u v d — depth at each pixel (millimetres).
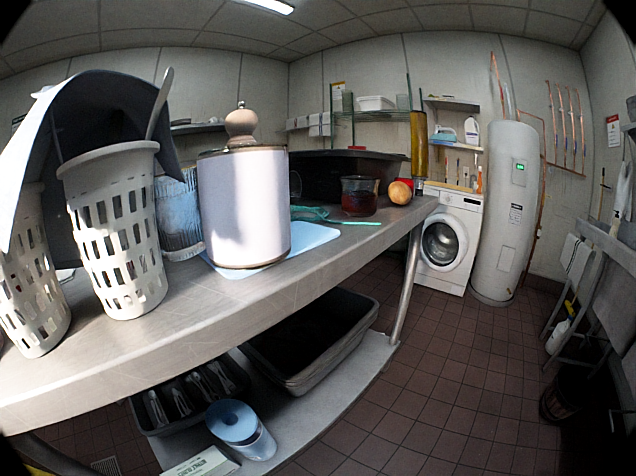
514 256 1150
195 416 420
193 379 637
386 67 1845
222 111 2234
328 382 722
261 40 1812
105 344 85
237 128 318
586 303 342
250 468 327
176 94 1673
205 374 612
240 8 1028
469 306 1383
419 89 1702
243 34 1570
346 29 1622
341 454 525
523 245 1096
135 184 113
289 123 2844
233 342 161
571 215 890
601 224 313
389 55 1745
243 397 612
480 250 1499
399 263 2193
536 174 901
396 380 905
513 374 645
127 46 828
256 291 183
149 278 137
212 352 145
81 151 102
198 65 1701
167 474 164
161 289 154
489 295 1353
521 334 903
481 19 686
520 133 861
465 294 1545
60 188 90
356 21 1416
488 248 1365
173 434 364
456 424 532
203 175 182
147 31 795
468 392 686
